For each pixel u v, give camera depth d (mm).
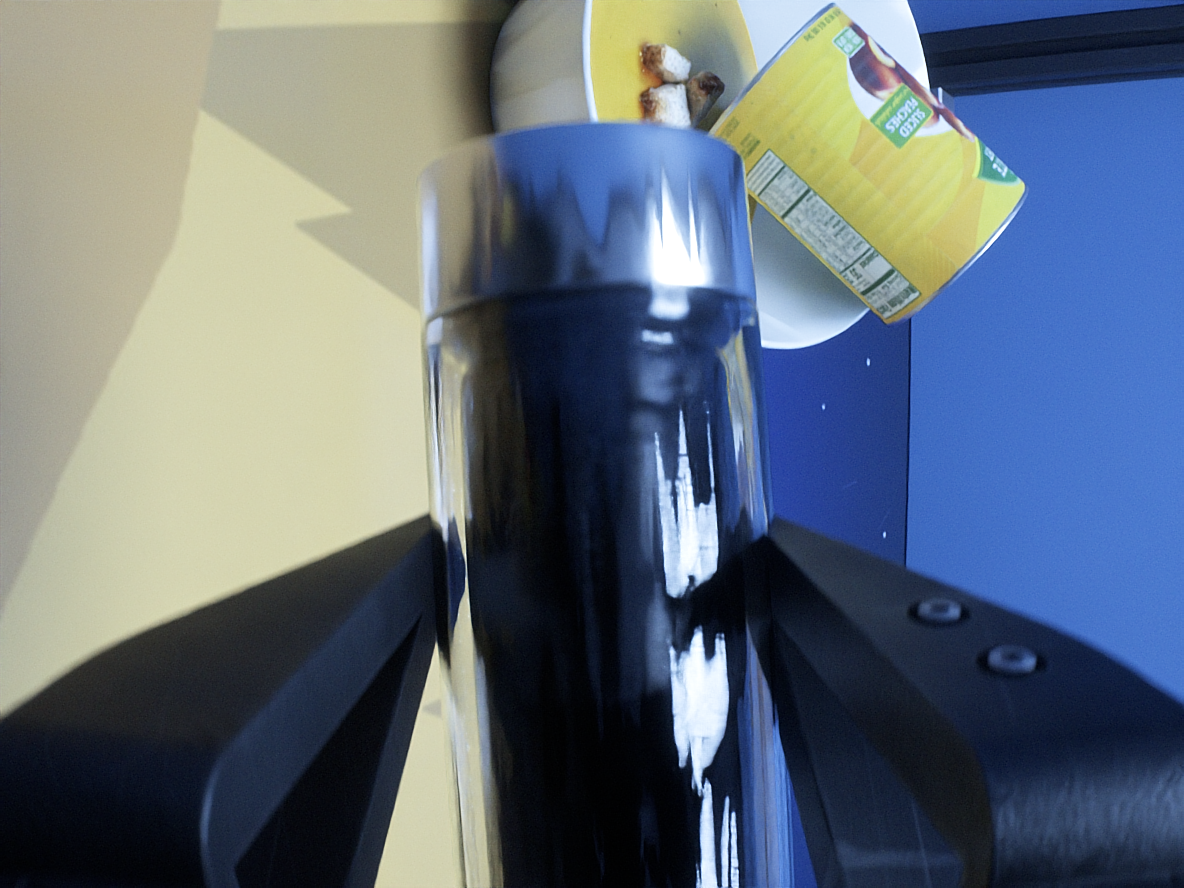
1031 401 735
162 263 272
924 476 785
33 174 240
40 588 246
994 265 743
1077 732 72
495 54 374
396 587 117
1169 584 686
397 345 346
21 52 234
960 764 73
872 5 440
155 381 272
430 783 368
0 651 238
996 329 746
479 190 123
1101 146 692
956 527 773
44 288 244
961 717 76
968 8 660
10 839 70
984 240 363
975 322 754
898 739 86
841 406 672
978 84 707
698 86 386
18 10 232
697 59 413
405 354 350
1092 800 68
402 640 127
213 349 287
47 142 242
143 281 268
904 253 371
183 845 69
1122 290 692
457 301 125
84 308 254
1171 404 679
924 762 80
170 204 273
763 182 388
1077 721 74
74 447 253
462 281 124
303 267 312
